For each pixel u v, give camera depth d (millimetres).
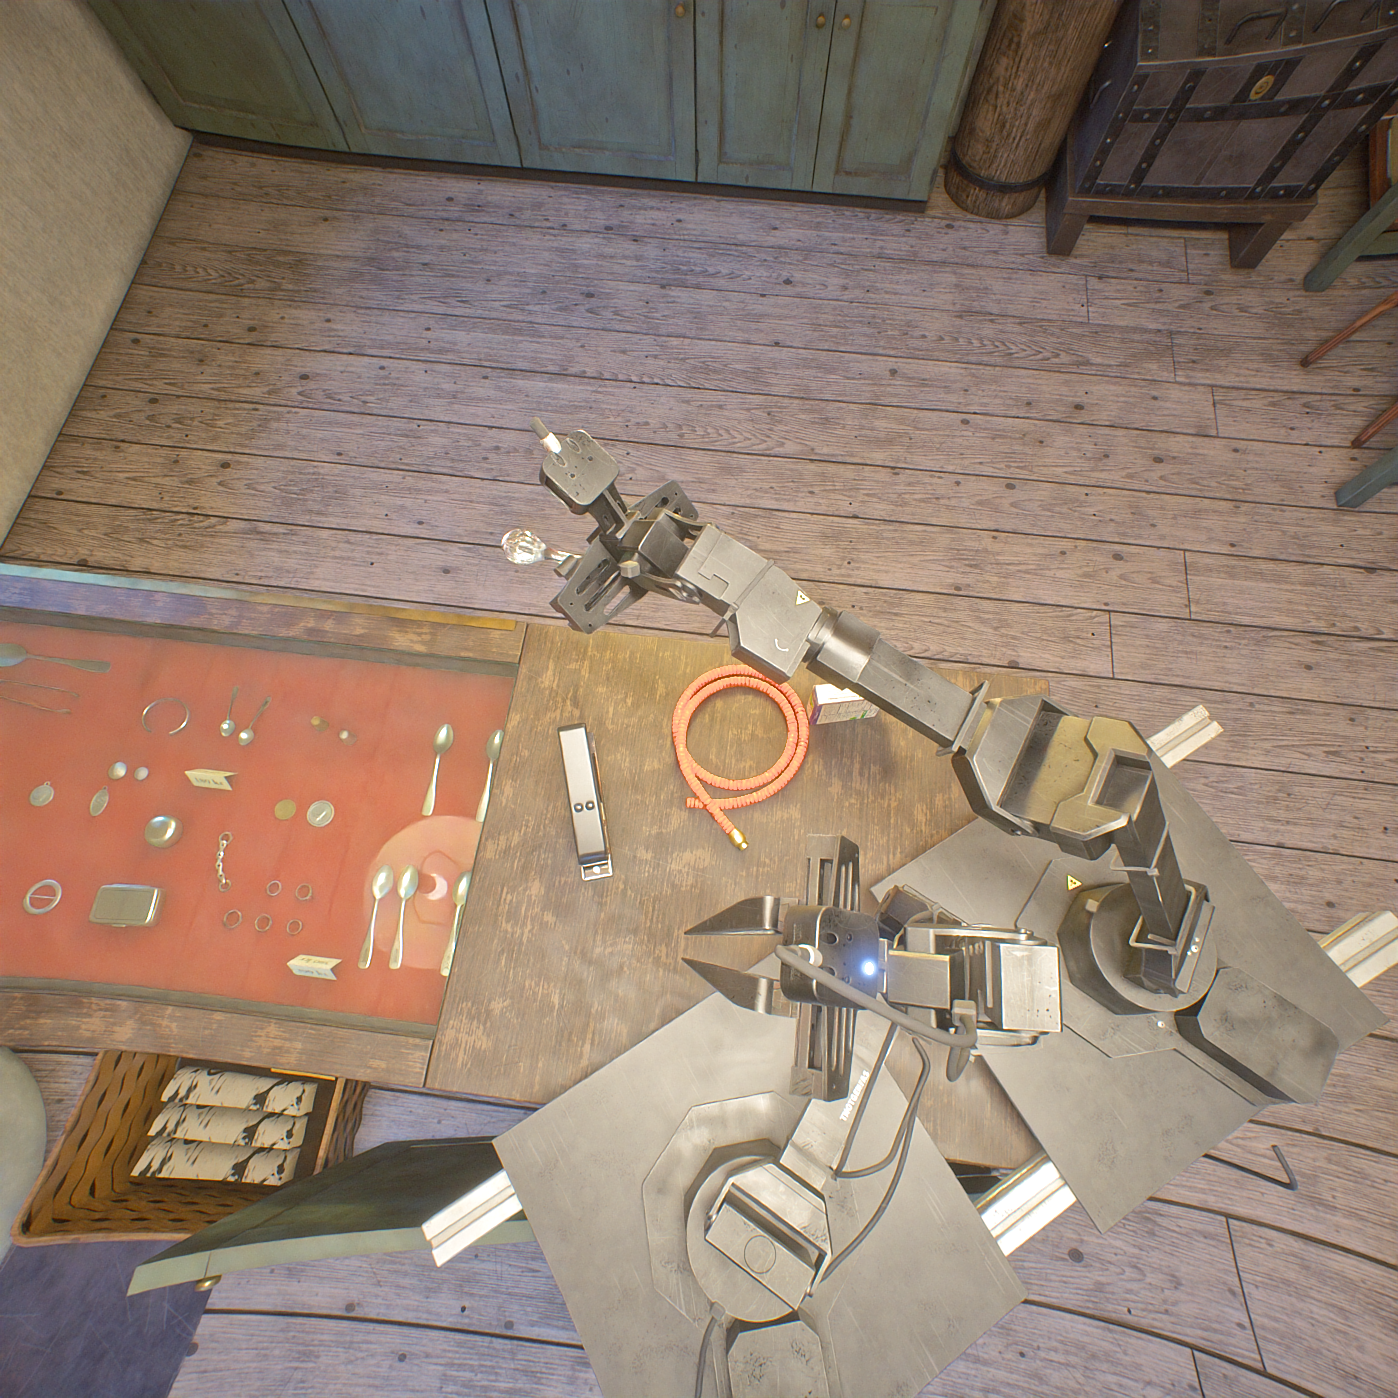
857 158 2384
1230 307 2445
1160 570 2132
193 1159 1622
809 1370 726
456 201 2617
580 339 2415
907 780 1015
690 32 2130
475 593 2119
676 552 631
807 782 1014
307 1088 1680
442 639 1086
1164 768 972
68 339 2308
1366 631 2068
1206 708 1997
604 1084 855
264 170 2666
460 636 1088
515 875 976
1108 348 2392
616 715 1047
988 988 465
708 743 1033
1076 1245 1609
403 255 2535
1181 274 2493
